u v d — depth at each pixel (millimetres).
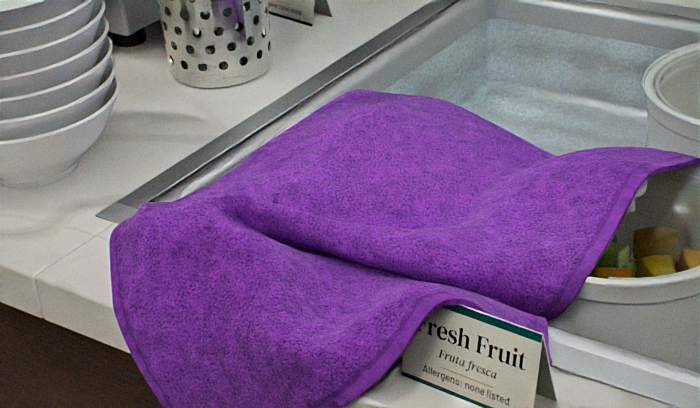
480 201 968
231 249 868
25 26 979
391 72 1234
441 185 978
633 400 787
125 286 909
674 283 859
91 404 1031
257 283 850
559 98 1346
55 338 1019
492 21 1354
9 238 1007
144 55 1282
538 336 758
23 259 979
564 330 900
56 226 1017
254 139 1109
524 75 1362
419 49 1263
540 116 1316
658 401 784
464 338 790
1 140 1015
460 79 1337
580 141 1267
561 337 842
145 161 1095
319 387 819
